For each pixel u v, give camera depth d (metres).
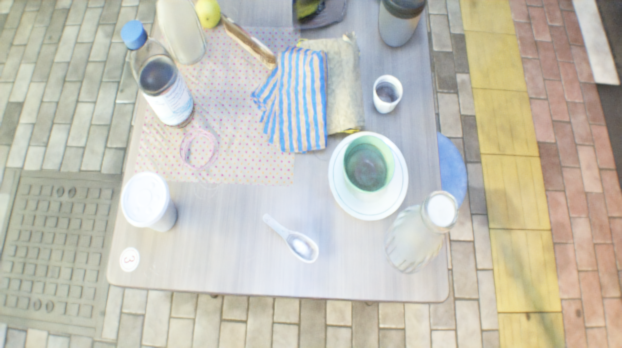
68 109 1.773
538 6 1.981
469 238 1.573
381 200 0.830
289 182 0.849
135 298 1.496
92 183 1.655
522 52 1.875
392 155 0.803
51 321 1.463
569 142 1.716
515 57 1.864
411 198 0.838
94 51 1.882
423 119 0.901
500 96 1.794
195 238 0.810
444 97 1.789
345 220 0.822
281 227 0.788
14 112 1.774
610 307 1.471
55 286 1.505
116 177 1.660
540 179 1.658
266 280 0.782
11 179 1.660
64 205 1.618
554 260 1.542
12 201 1.623
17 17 1.972
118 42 1.900
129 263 0.792
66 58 1.871
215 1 0.947
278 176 0.854
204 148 0.876
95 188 1.644
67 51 1.885
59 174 1.665
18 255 1.545
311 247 0.801
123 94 1.796
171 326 1.464
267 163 0.864
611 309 1.468
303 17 0.934
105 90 1.806
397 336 1.453
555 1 1.994
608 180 1.655
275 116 0.871
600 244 1.561
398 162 0.847
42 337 1.440
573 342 1.432
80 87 1.815
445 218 0.576
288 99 0.858
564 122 1.752
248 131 0.890
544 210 1.612
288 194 0.841
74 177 1.660
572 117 1.758
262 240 0.809
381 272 0.787
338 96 0.845
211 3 0.933
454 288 1.511
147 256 0.797
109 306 1.485
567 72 1.840
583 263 1.533
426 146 0.878
